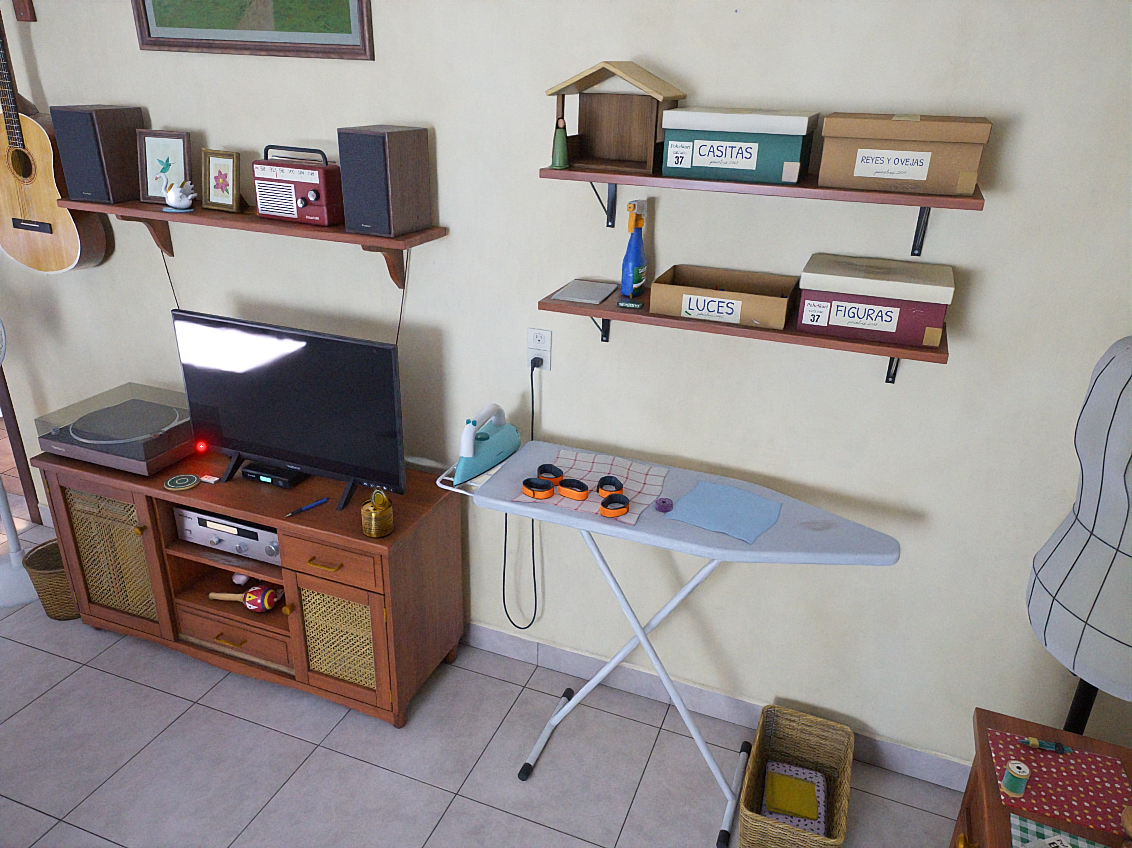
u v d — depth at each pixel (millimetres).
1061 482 1903
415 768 2310
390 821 2153
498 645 2734
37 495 3371
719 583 2338
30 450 3279
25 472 3330
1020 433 1896
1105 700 2054
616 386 2229
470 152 2137
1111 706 2054
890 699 2273
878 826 2181
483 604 2701
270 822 2144
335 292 2459
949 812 2230
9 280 2959
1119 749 1435
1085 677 1525
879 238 1853
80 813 2164
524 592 2618
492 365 2350
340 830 2126
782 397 2070
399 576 2231
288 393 2299
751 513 1933
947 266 1794
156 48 2346
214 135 2411
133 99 2470
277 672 2521
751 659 2393
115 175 2377
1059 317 1782
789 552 1787
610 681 2612
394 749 2371
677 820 2177
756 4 1774
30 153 2525
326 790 2238
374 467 2283
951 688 2194
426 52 2083
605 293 2008
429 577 2400
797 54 1780
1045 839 1257
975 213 1767
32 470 3322
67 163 2365
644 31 1876
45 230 2596
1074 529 1551
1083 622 1495
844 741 2277
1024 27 1623
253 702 2530
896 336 1702
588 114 1930
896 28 1698
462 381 2409
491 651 2756
